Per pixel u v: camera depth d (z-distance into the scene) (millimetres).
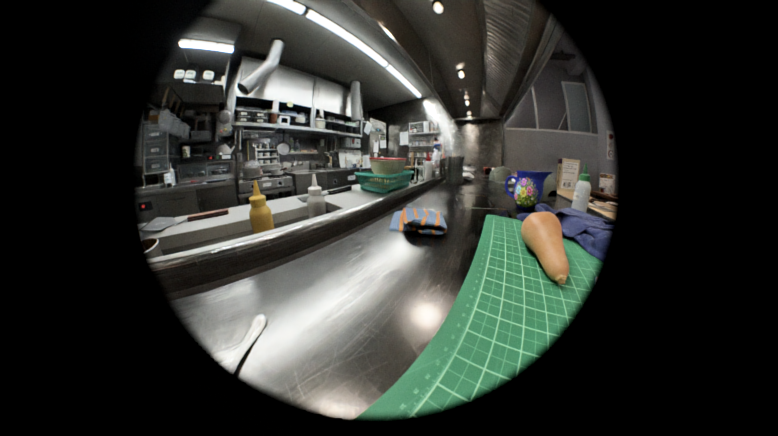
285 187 1425
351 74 1873
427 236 231
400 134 3171
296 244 226
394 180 564
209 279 98
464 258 159
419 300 106
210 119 869
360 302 106
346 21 861
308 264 155
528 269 100
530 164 1466
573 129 915
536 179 254
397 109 3128
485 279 111
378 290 122
